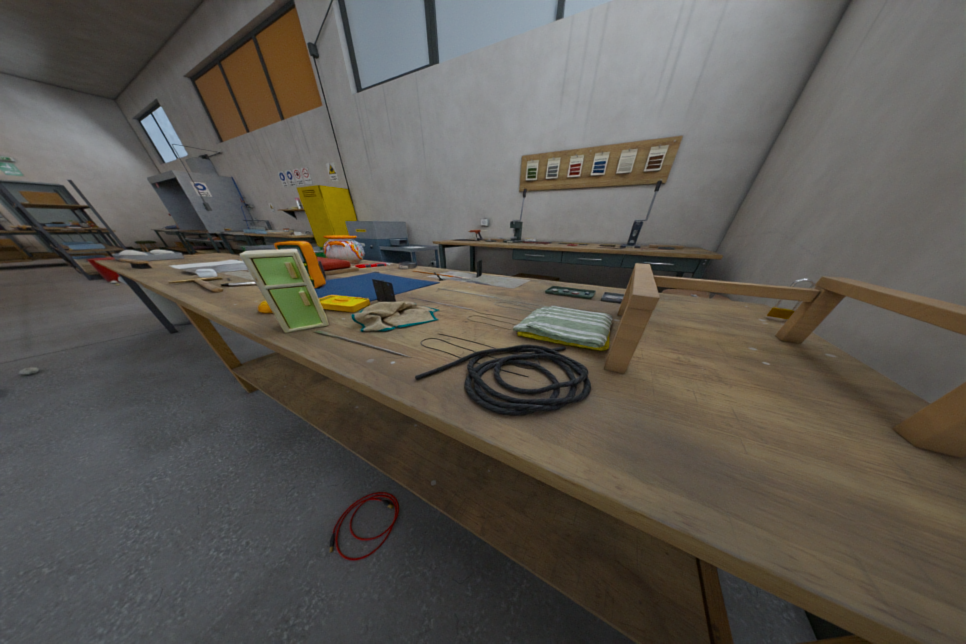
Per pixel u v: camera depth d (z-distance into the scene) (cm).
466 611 55.6
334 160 343.9
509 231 271.8
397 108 265.0
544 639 52.0
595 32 171.4
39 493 78.6
